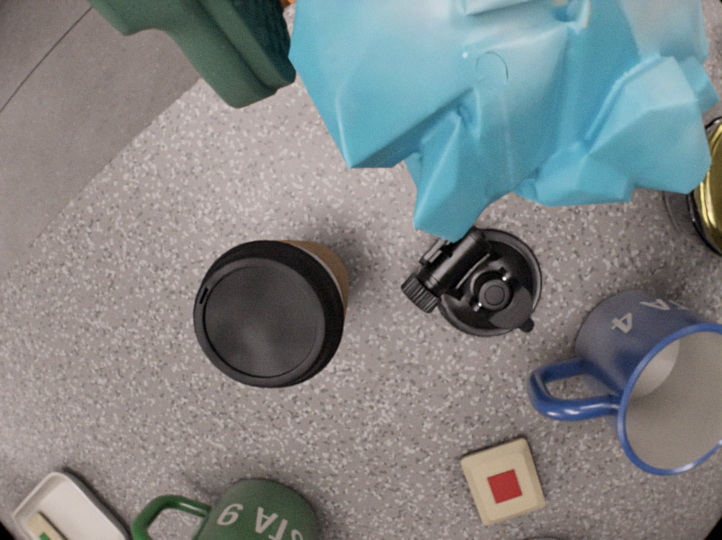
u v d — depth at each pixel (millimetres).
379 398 333
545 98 60
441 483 338
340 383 335
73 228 340
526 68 56
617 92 63
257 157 319
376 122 55
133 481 367
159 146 324
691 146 65
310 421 341
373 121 55
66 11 1232
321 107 56
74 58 1249
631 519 328
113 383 355
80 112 1270
